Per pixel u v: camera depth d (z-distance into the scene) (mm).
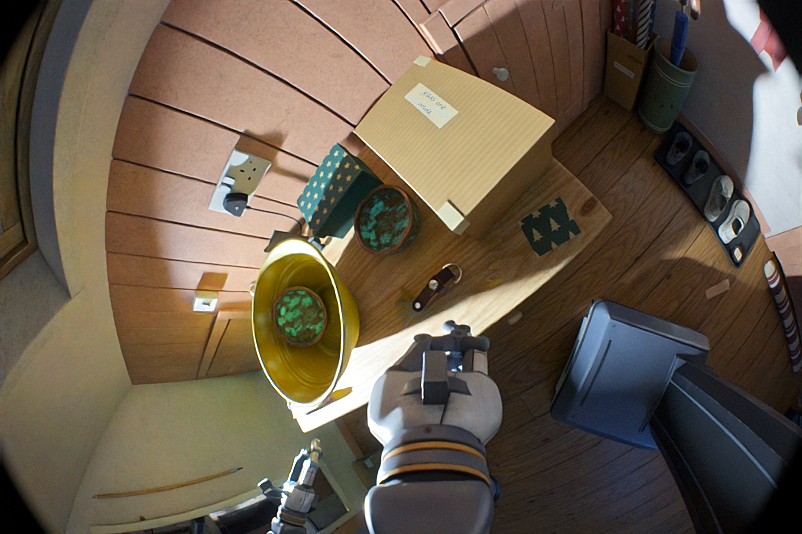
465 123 285
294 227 639
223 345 866
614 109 765
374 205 486
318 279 544
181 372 855
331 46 321
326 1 245
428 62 326
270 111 365
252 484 809
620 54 493
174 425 733
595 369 604
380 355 465
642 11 243
